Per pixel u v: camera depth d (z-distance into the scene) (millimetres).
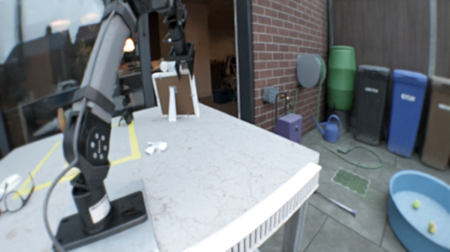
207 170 404
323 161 1800
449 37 992
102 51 236
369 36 2050
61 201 273
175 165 430
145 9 325
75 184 196
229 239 237
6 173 321
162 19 4564
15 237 151
